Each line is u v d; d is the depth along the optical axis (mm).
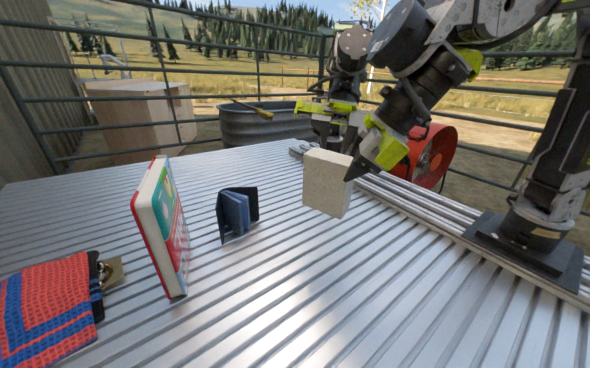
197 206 613
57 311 313
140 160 2395
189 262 438
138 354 296
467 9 208
